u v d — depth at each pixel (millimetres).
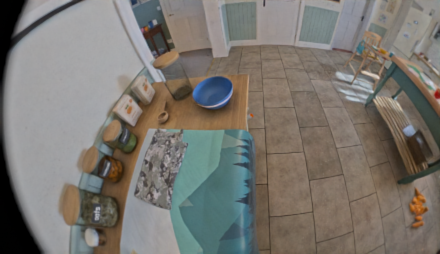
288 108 1626
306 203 952
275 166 1183
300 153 1259
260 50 2628
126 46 380
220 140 376
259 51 2593
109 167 226
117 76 360
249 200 298
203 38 2587
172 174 292
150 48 2530
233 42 2723
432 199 595
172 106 467
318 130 1422
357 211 833
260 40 2725
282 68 2184
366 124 1453
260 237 782
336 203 919
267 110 1607
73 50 132
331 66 2308
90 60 213
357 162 1149
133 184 265
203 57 2504
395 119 1244
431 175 804
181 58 2563
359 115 1550
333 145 1296
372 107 1646
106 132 254
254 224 297
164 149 339
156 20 2006
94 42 211
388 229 623
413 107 1664
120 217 188
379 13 1813
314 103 1681
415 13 1118
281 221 866
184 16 2097
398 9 1543
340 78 2068
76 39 131
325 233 759
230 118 432
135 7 1596
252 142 433
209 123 419
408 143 976
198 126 411
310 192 1013
